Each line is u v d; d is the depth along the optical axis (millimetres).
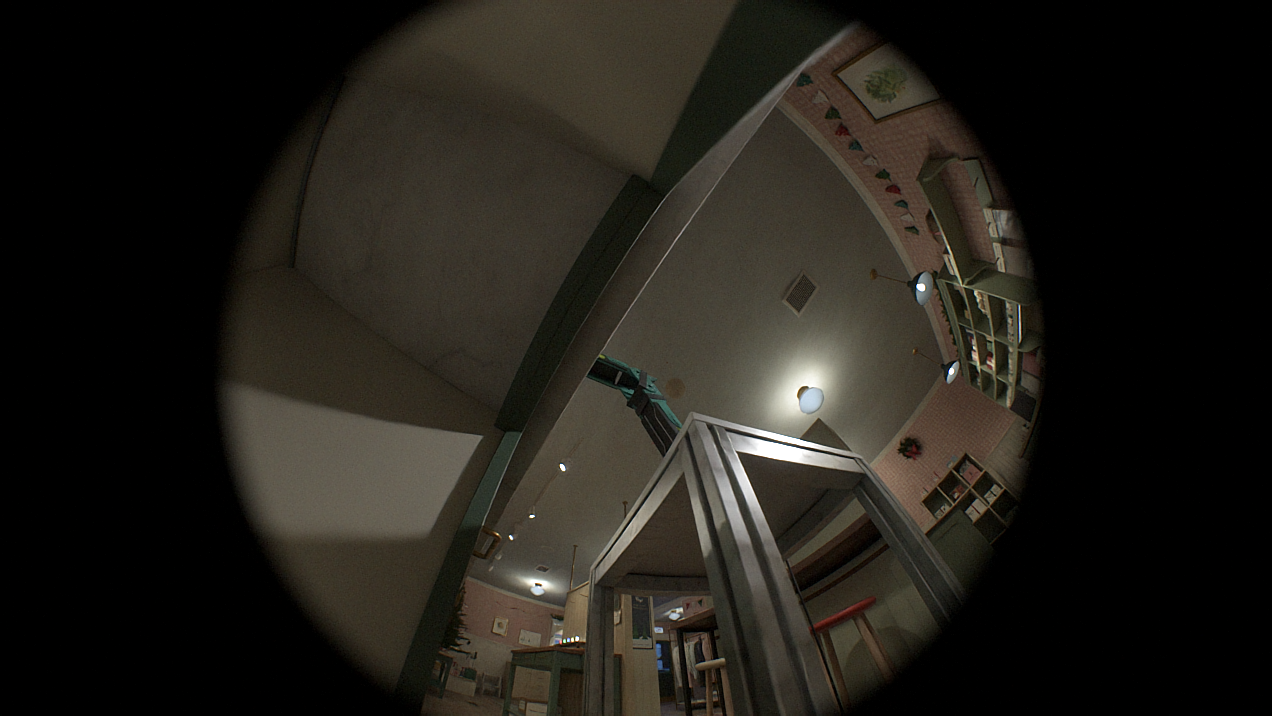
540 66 79
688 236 1918
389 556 130
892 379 2516
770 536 160
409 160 207
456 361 321
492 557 3954
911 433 2741
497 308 295
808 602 828
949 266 1168
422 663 76
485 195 240
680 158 122
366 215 227
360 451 177
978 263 963
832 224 1821
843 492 328
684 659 879
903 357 2389
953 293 1402
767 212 1818
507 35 56
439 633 101
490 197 242
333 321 247
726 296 2113
